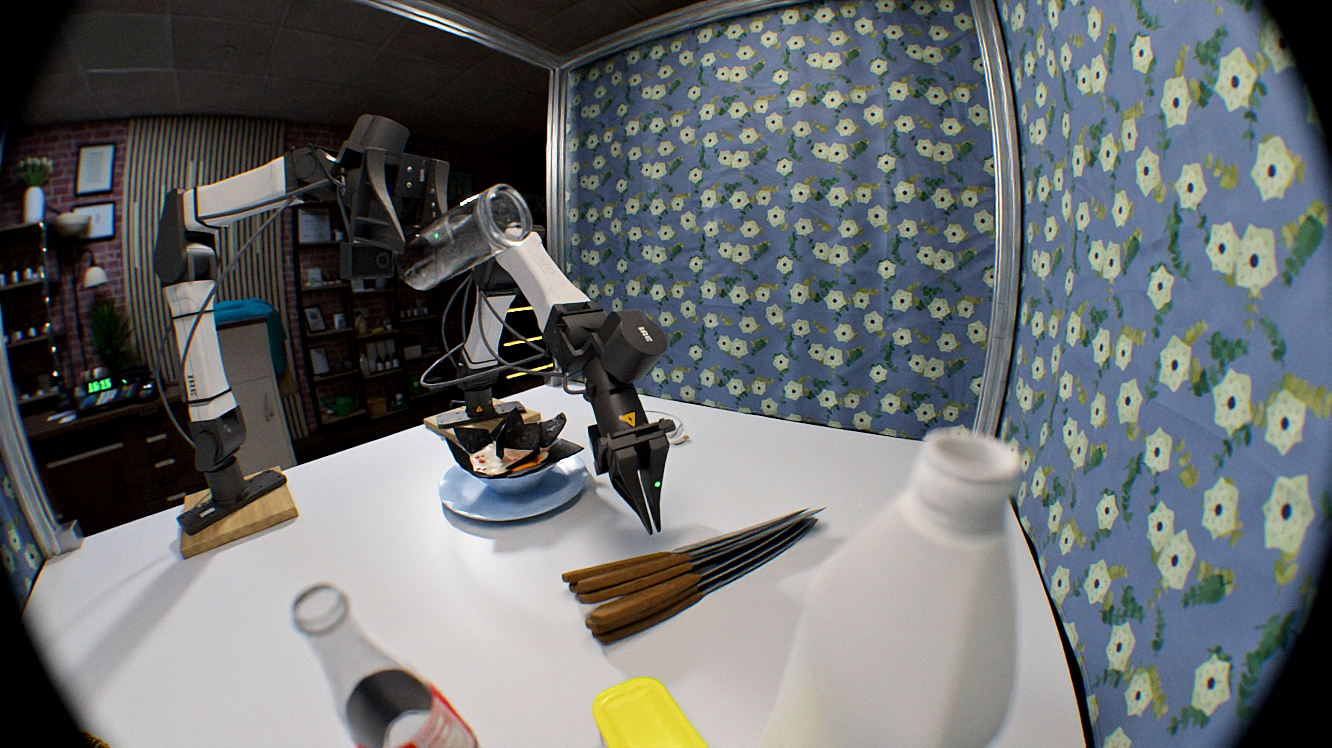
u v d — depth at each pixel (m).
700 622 0.324
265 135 1.745
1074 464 0.293
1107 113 0.205
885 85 0.596
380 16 1.208
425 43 1.552
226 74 1.062
